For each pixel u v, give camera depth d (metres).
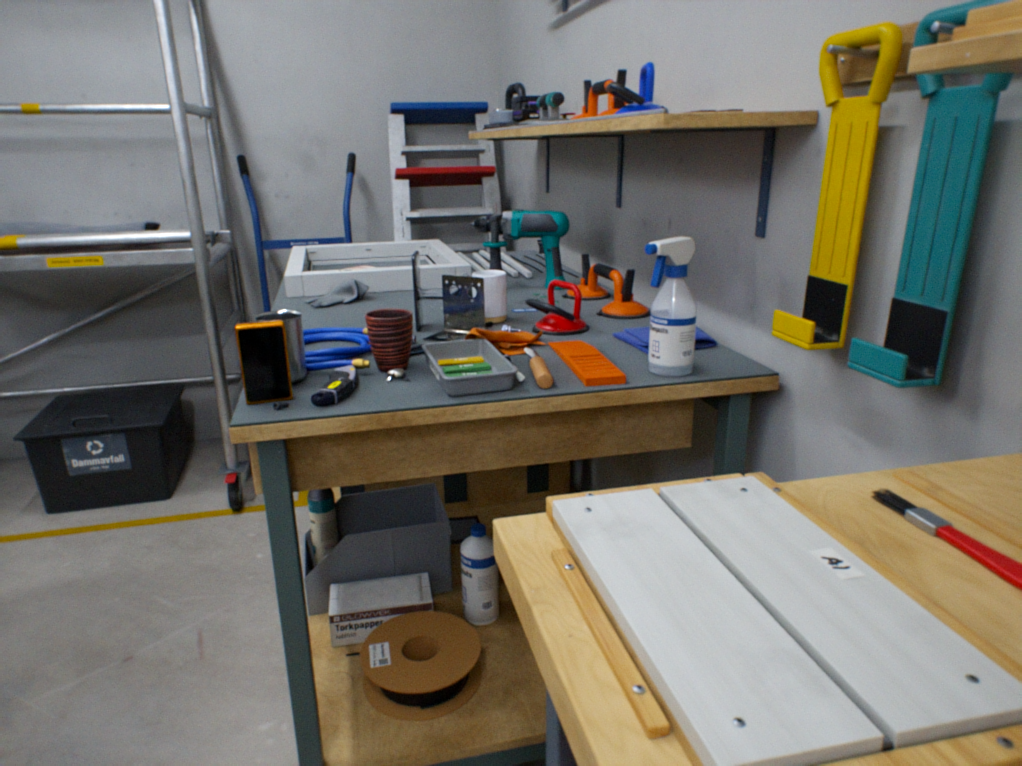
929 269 0.851
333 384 1.121
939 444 0.914
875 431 1.023
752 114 1.059
